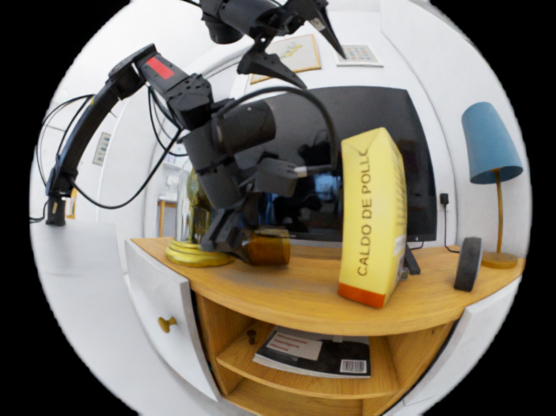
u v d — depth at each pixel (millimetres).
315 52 557
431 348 59
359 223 143
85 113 76
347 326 99
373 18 423
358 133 302
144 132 927
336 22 546
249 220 290
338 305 130
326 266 273
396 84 417
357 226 145
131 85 141
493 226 112
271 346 210
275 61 138
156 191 1110
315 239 319
